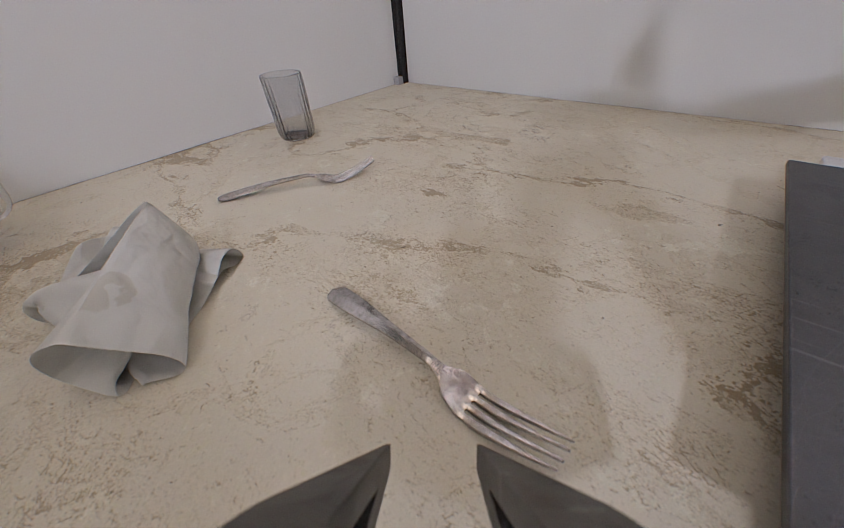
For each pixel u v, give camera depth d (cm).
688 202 36.3
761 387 20.0
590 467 17.3
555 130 55.9
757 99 52.4
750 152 45.1
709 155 45.1
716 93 54.9
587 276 28.3
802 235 23.5
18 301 29.9
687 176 40.9
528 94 73.4
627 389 20.4
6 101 42.2
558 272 28.9
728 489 16.2
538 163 46.2
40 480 18.3
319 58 71.4
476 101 72.4
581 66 64.5
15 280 32.3
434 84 86.5
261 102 65.7
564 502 7.8
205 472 18.1
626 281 27.6
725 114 55.6
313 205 40.6
